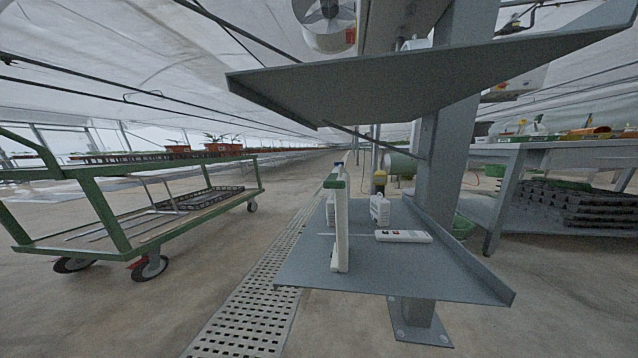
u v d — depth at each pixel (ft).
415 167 7.875
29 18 5.659
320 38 3.923
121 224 3.393
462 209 3.964
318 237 1.210
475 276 0.803
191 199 4.893
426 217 1.358
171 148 4.504
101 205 2.138
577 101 21.281
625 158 2.163
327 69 0.503
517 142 2.468
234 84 0.550
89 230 3.170
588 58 9.986
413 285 0.765
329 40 3.957
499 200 2.766
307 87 0.644
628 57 10.072
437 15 1.091
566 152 2.351
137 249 2.449
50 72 9.241
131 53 7.800
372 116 1.312
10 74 9.297
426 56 0.451
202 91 12.945
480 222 3.285
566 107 23.962
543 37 0.388
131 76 10.040
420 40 0.752
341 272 0.862
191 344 1.863
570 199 2.935
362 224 1.388
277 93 0.698
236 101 15.838
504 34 3.544
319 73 0.528
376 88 0.684
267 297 2.424
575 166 2.391
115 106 15.929
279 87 0.633
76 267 3.087
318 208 1.799
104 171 2.134
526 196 3.672
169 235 2.881
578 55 9.567
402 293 0.726
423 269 0.861
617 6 0.376
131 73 9.697
